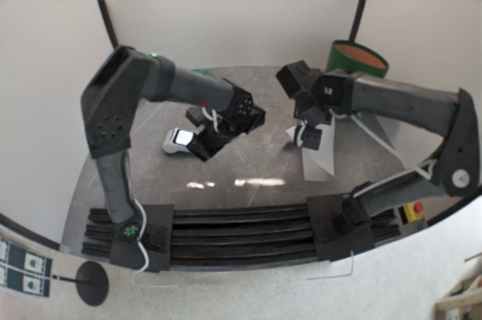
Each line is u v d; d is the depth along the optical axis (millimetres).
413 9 369
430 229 1270
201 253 450
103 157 227
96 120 178
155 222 488
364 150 680
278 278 1199
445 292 859
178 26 794
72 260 1179
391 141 705
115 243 447
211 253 451
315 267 1227
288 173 626
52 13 321
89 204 557
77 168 614
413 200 233
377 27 621
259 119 461
